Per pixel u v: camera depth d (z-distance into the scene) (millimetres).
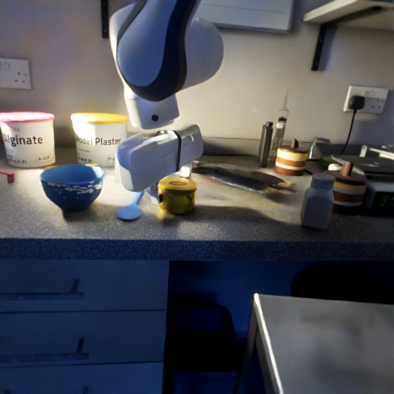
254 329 334
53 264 503
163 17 313
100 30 865
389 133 1075
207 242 470
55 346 571
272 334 289
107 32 860
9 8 823
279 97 988
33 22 841
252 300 1309
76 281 513
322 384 243
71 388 618
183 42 331
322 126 1040
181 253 473
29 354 528
